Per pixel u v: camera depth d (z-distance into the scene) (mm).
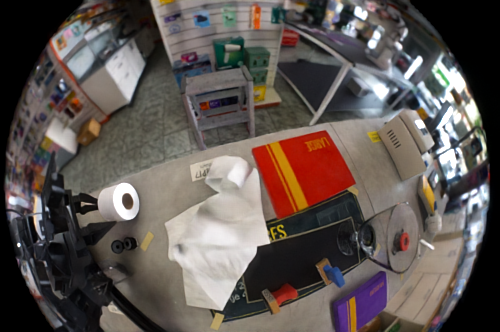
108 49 911
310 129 364
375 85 2136
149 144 1407
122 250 227
